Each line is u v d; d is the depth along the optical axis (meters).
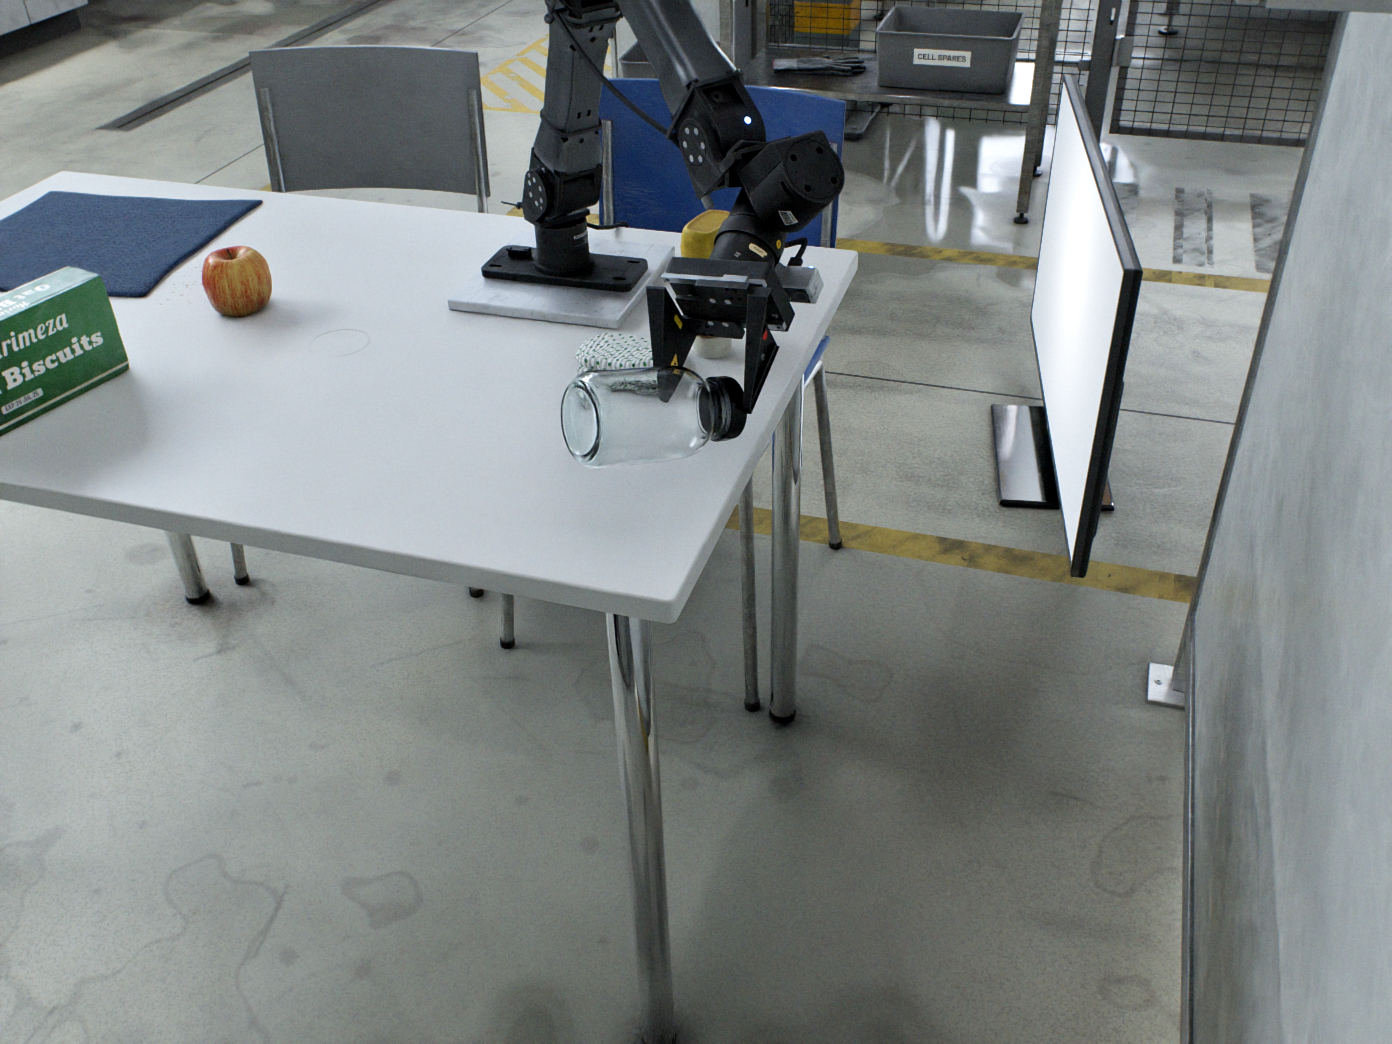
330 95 2.234
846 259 1.560
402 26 5.438
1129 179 3.764
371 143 2.270
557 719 1.977
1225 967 1.219
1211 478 2.470
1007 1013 1.542
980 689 2.006
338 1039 1.538
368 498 1.160
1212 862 1.389
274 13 5.686
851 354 2.923
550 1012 1.560
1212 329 2.975
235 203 1.755
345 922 1.677
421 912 1.687
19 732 1.986
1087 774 1.854
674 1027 1.498
